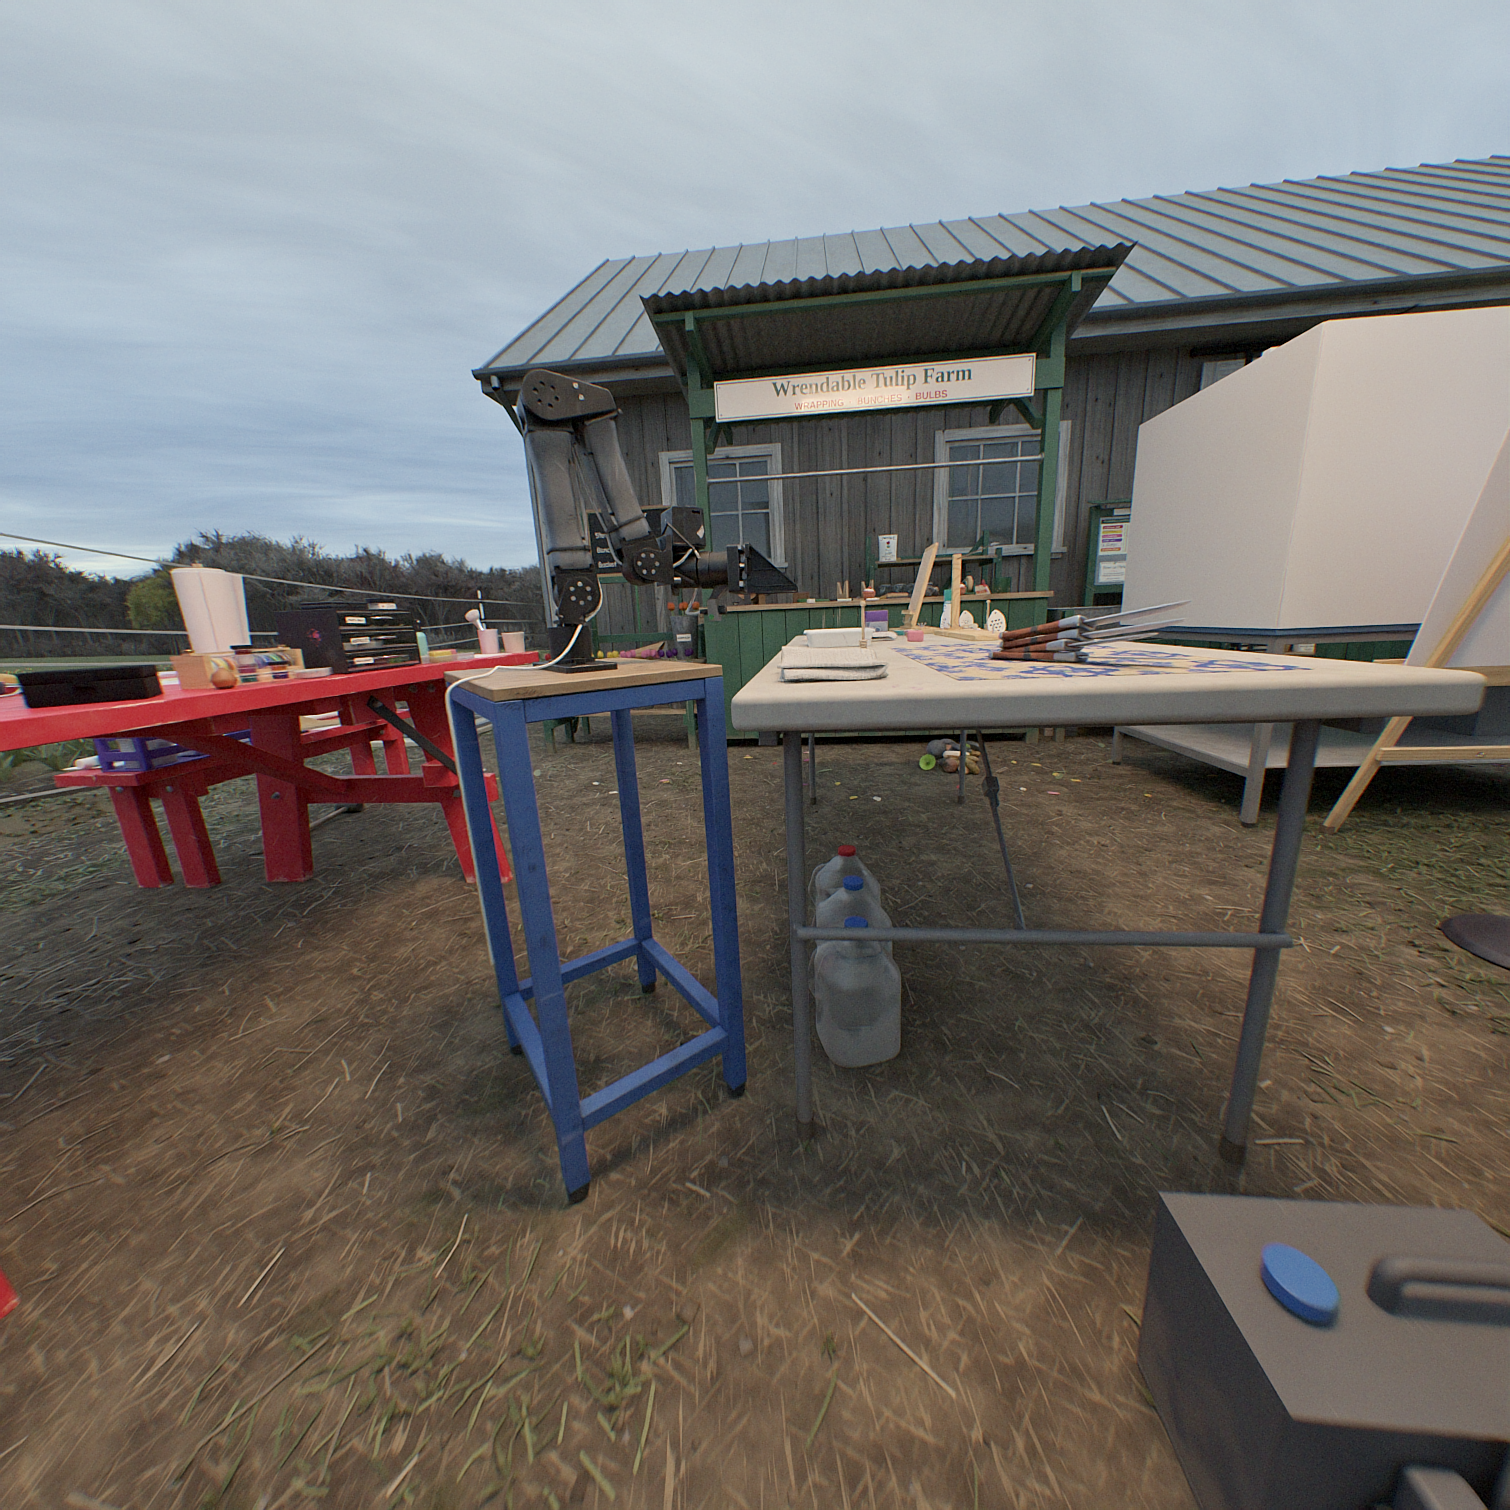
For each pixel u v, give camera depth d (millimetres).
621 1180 823
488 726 4520
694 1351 627
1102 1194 774
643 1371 612
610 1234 751
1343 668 609
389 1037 1136
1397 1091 912
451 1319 666
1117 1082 953
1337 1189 766
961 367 2900
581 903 1649
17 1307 698
